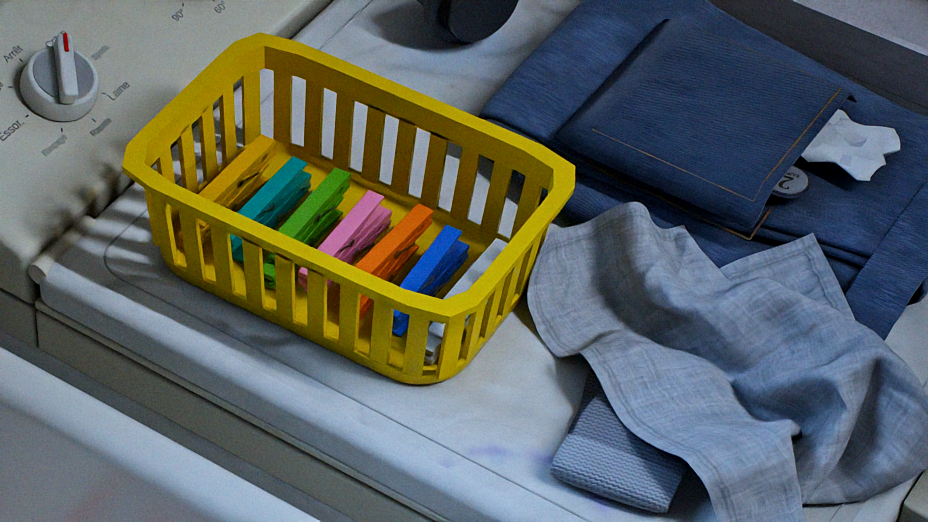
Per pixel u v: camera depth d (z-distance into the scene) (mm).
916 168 1258
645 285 1205
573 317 1226
